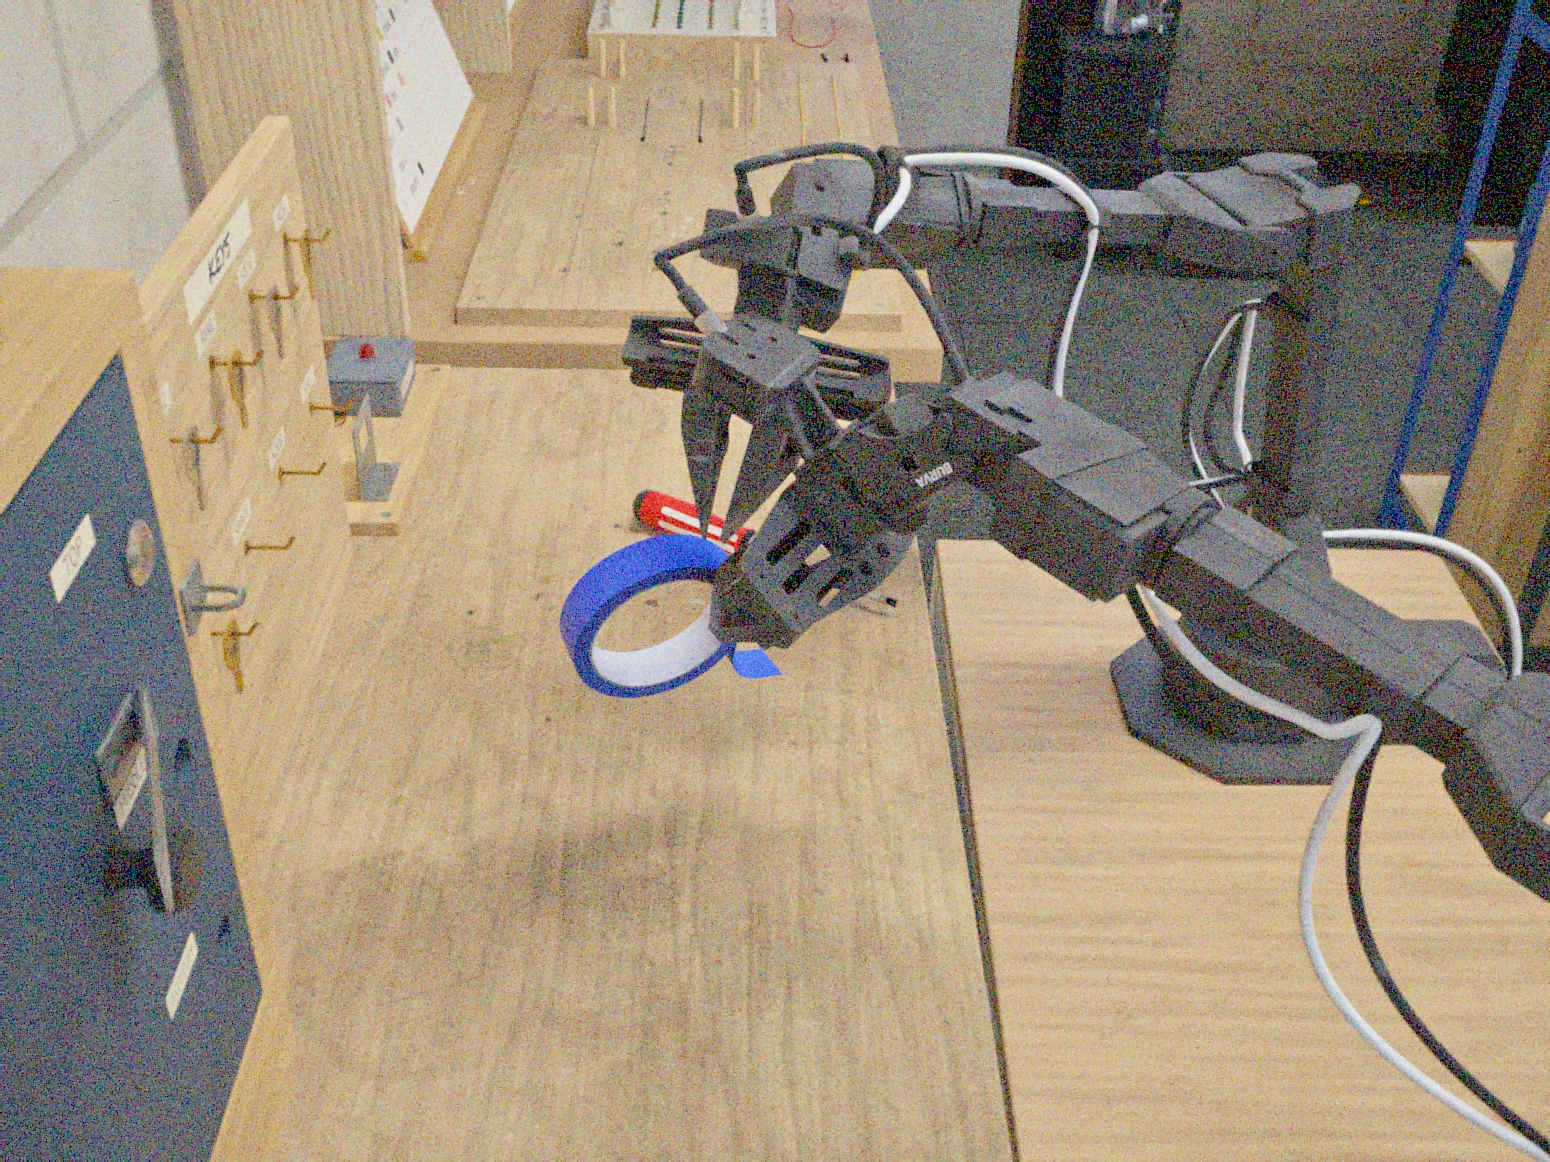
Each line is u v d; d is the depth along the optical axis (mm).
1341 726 633
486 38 2053
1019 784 1237
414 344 1453
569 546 1180
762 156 798
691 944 866
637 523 1208
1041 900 1138
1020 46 3805
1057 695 1328
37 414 490
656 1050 808
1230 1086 1010
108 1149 553
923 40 3803
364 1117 772
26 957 487
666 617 1111
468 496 1234
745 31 2101
